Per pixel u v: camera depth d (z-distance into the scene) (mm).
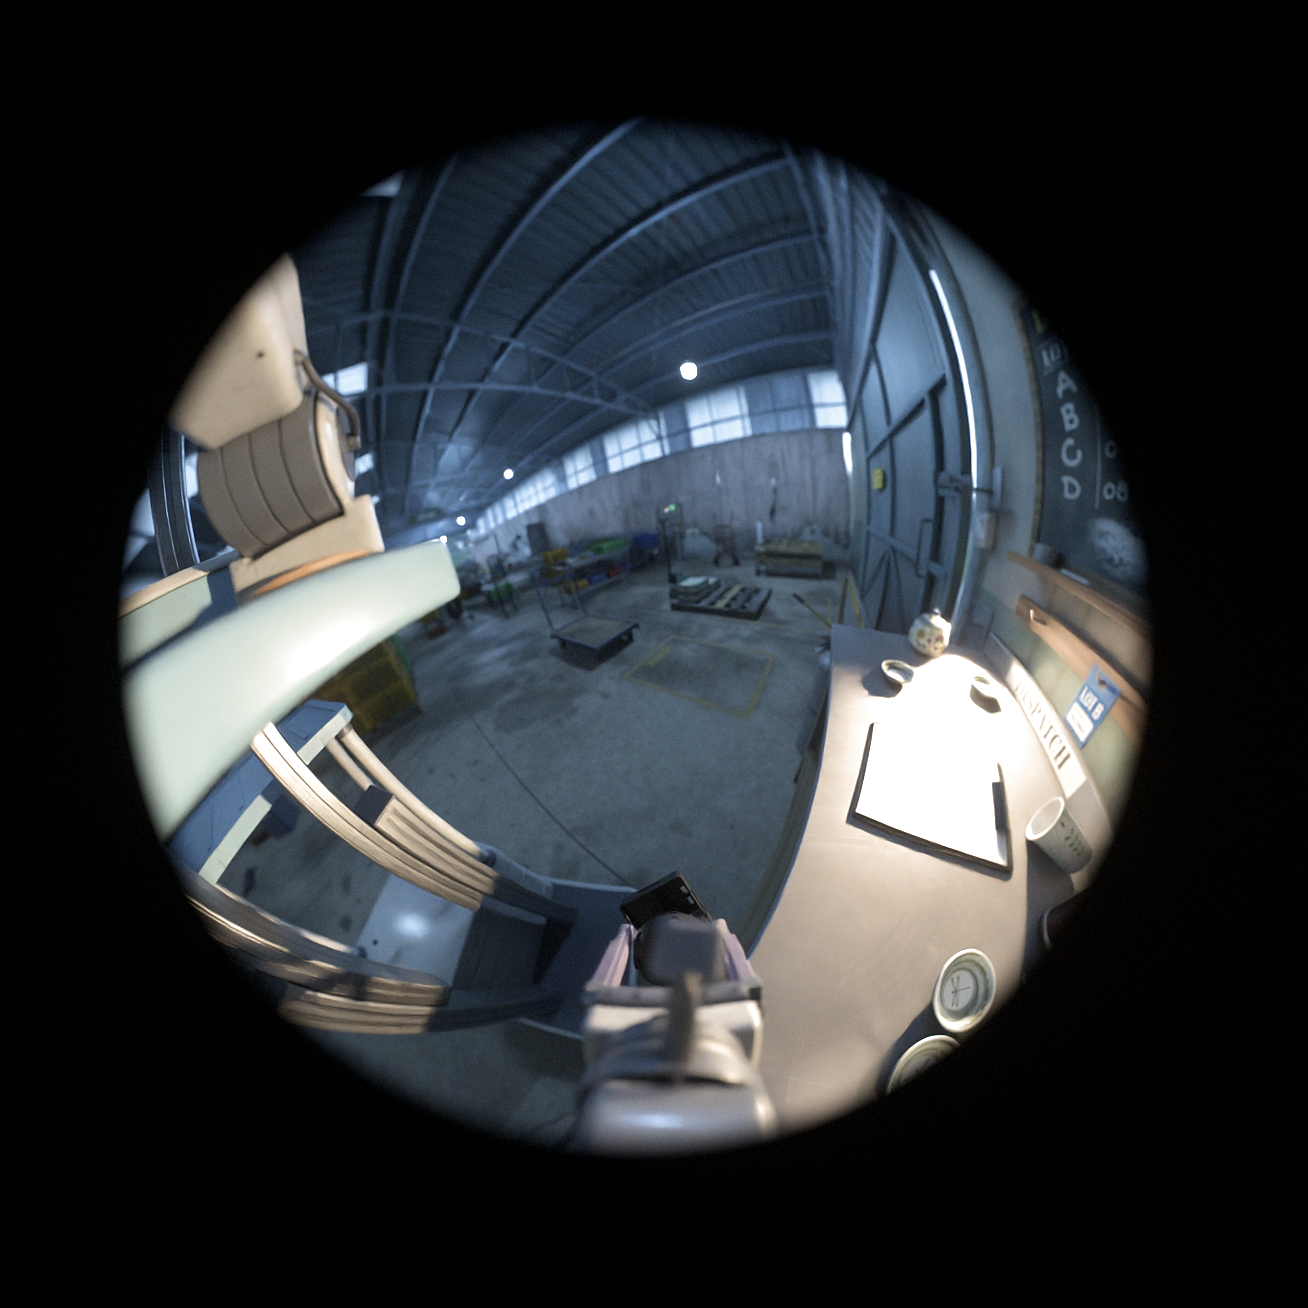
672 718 1682
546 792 1277
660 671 2218
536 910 404
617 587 5184
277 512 50
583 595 5101
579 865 887
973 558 439
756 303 1613
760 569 4246
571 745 1597
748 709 1607
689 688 1937
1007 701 216
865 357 852
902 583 1170
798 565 3786
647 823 1052
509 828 1067
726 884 724
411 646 4484
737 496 5125
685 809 1086
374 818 181
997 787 122
